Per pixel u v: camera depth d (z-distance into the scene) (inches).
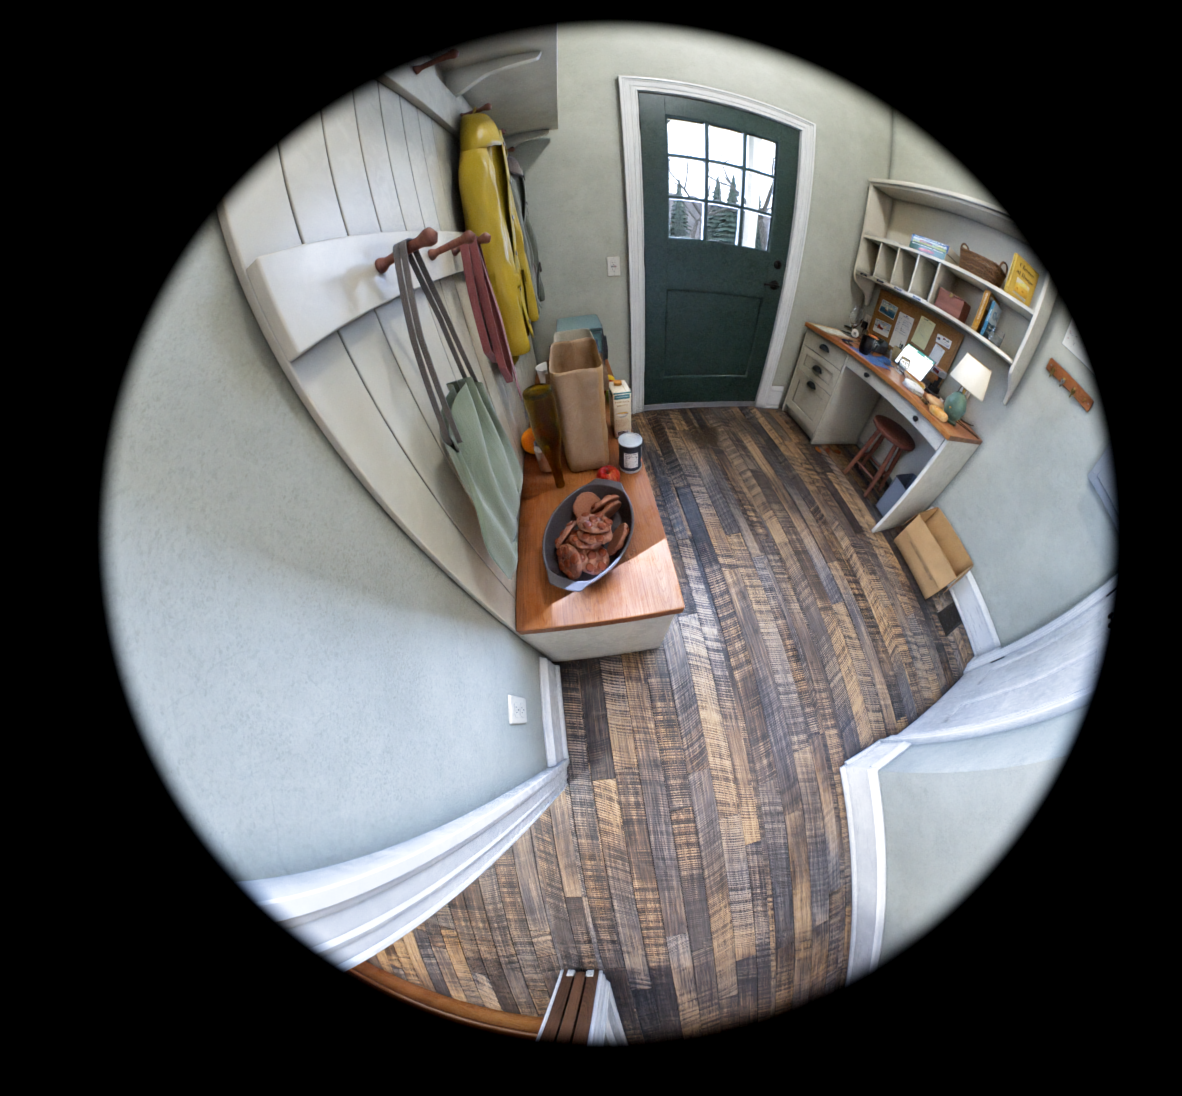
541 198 30.53
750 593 45.45
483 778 13.89
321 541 7.26
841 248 34.85
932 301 22.94
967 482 32.25
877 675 33.50
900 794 14.54
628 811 28.02
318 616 6.57
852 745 28.04
